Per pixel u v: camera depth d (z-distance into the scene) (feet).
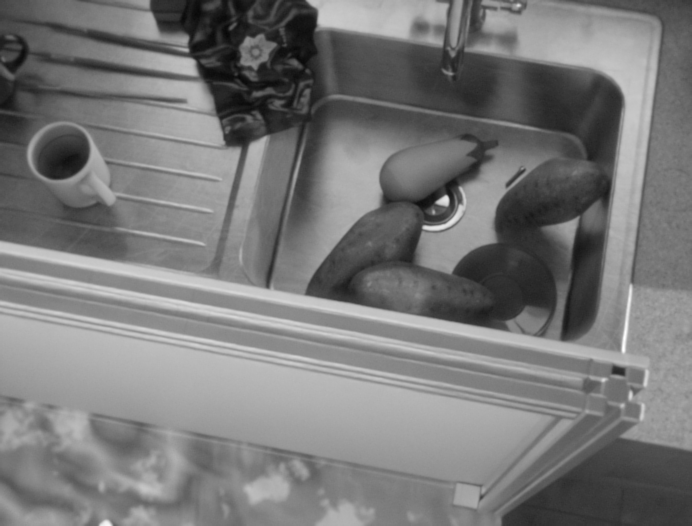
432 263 4.962
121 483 4.207
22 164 4.576
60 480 4.217
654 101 4.562
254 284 4.372
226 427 3.904
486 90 4.937
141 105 4.645
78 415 4.293
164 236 4.452
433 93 5.052
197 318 1.955
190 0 4.632
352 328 1.919
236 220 4.450
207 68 4.528
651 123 4.530
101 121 4.627
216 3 4.598
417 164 4.847
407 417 2.903
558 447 2.275
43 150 4.362
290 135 4.950
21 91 4.681
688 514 6.936
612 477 6.282
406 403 2.698
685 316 4.284
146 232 4.463
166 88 4.667
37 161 4.328
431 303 4.558
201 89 4.661
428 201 5.043
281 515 4.153
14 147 4.599
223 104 4.568
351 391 2.685
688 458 5.083
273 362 1.977
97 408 4.118
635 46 4.644
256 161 4.528
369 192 5.077
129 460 4.233
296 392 2.862
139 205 4.505
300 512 4.155
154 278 1.960
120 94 4.635
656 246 4.375
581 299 4.631
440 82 4.949
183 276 1.957
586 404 1.870
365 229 4.756
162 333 1.929
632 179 4.457
